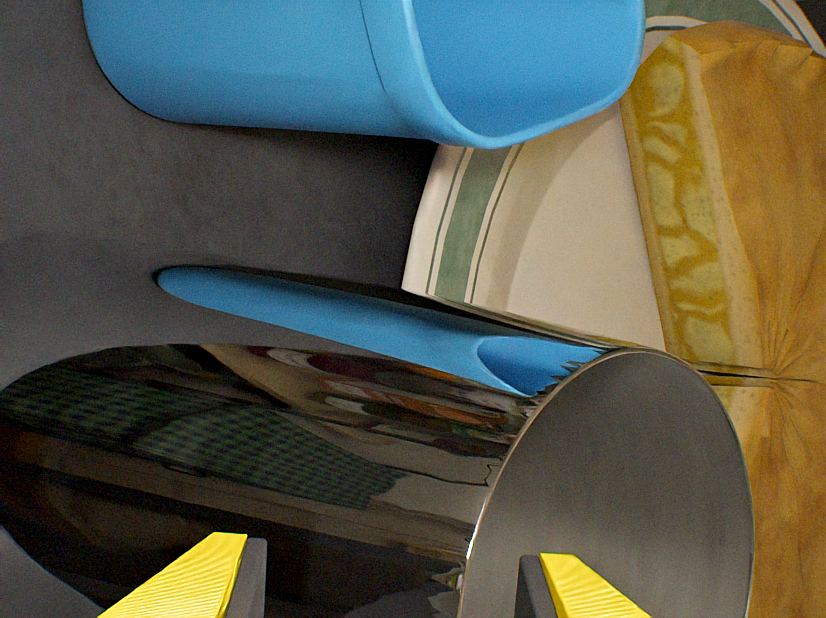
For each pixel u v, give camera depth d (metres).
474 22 0.276
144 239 0.297
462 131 0.219
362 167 0.343
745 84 0.394
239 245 0.316
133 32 0.266
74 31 0.282
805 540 0.427
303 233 0.330
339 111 0.236
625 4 0.255
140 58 0.268
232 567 0.124
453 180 0.337
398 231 0.353
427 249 0.330
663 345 0.428
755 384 0.412
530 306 0.380
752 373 0.413
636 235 0.415
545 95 0.255
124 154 0.292
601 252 0.403
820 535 0.438
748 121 0.395
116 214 0.292
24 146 0.275
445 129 0.219
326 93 0.233
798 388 0.418
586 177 0.396
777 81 0.406
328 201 0.335
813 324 0.422
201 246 0.308
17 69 0.273
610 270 0.406
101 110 0.288
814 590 0.441
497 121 0.241
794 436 0.417
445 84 0.273
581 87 0.254
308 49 0.230
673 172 0.397
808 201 0.421
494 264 0.360
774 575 0.415
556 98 0.252
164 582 0.117
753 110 0.396
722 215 0.392
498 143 0.225
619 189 0.408
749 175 0.392
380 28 0.214
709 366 0.424
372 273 0.347
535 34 0.267
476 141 0.222
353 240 0.342
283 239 0.325
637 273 0.416
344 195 0.339
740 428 0.402
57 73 0.280
